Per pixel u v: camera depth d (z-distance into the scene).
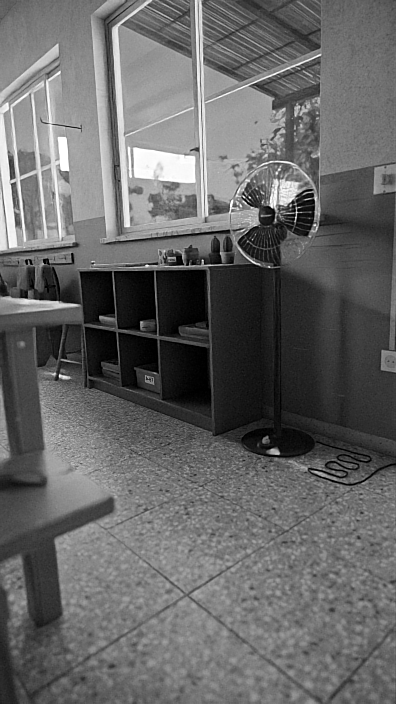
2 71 4.272
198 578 1.220
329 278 2.007
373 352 1.904
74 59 3.302
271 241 1.910
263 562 1.274
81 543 1.391
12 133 4.571
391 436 1.899
